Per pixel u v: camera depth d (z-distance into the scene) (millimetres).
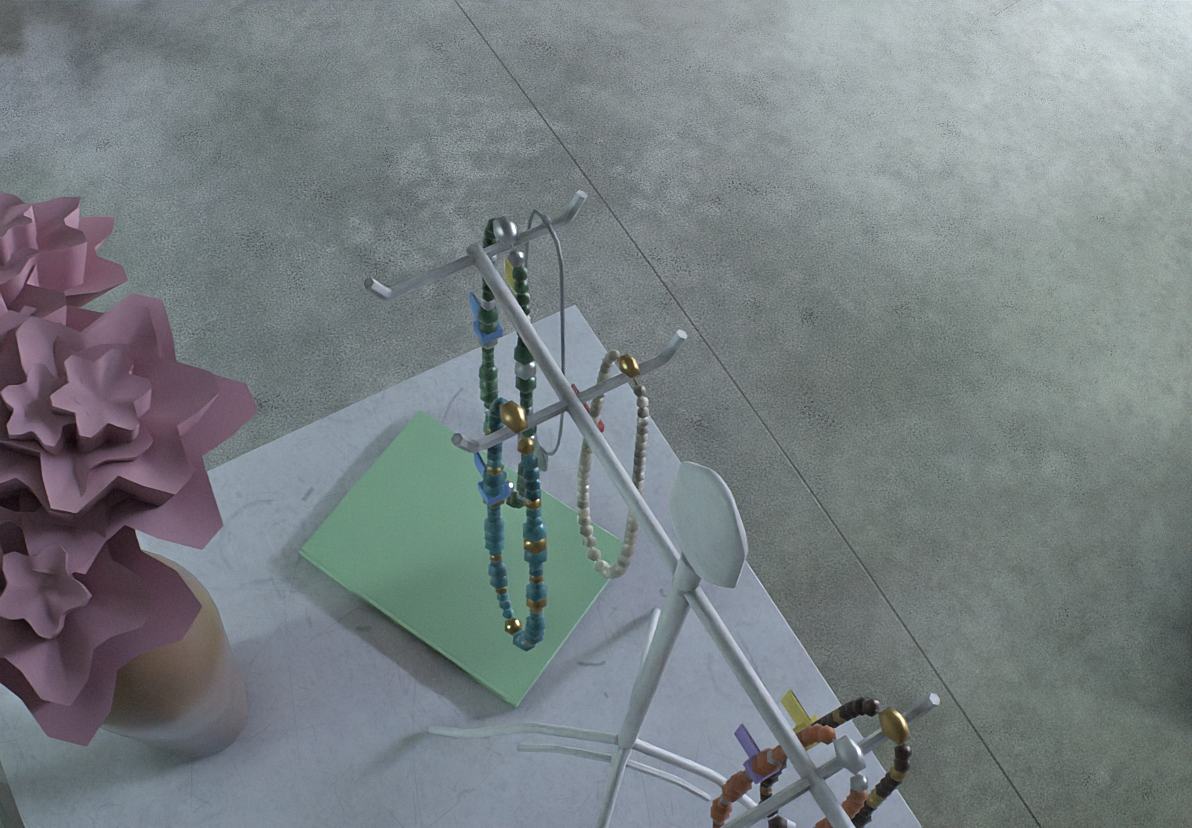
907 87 2589
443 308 2196
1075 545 2041
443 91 2475
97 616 452
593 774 895
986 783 1814
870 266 2319
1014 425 2159
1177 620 1978
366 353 2136
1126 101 2645
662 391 2140
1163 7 2857
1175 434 2177
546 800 882
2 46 2490
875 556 2006
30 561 435
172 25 2541
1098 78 2676
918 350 2227
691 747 911
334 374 2110
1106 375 2233
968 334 2255
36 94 2416
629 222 2328
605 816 756
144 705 689
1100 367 2242
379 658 929
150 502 474
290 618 939
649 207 2351
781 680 944
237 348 2122
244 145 2368
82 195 2279
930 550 2018
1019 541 2038
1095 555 2034
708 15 2657
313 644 930
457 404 1050
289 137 2385
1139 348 2274
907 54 2647
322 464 1011
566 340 1092
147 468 461
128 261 2203
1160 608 1988
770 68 2582
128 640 470
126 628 451
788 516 2033
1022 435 2149
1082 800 1805
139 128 2377
